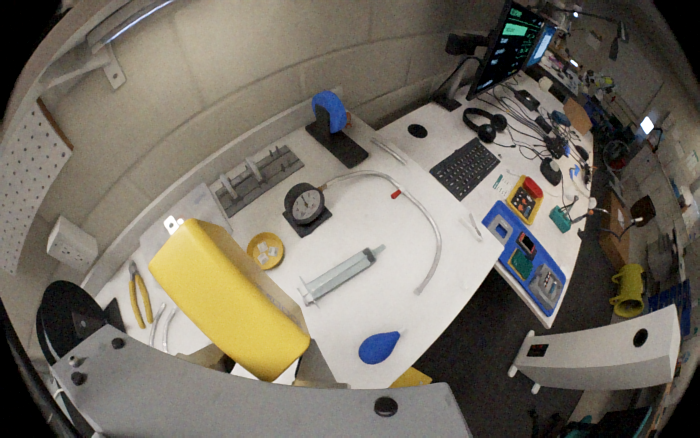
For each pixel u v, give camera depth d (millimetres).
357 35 416
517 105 887
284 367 78
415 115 745
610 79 748
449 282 381
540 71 1125
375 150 499
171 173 351
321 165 472
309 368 82
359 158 466
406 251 402
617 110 1912
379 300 363
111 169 229
